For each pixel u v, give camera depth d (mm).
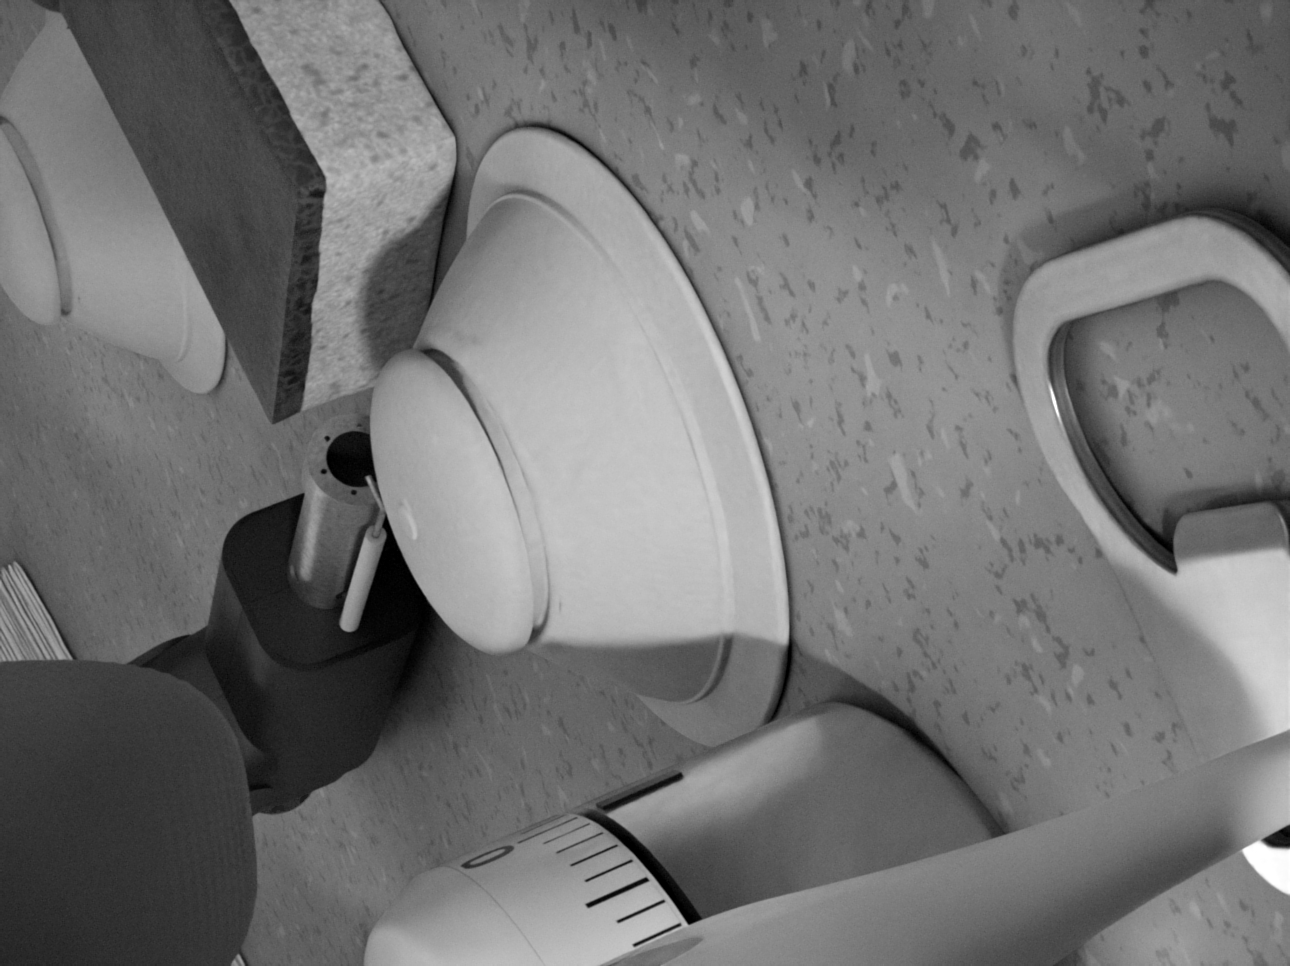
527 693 430
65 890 143
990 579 287
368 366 416
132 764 148
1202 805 160
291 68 377
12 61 591
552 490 335
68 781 144
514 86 355
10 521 776
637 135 327
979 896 151
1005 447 275
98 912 145
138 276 510
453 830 491
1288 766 162
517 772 448
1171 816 159
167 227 504
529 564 338
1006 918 151
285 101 374
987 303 269
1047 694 285
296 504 457
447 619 356
